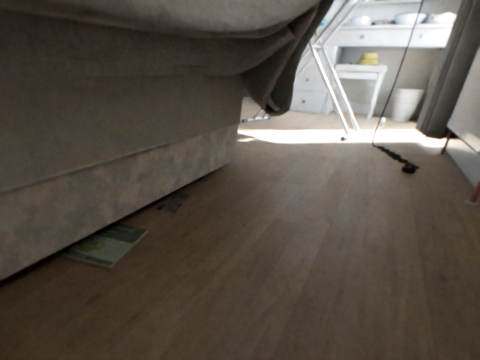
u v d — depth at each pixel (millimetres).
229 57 880
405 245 709
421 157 1521
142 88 656
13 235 493
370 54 2703
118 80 592
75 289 520
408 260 650
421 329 472
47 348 410
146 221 759
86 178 592
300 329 461
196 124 891
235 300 513
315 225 782
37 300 492
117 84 593
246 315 482
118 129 627
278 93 1131
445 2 2636
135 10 436
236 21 669
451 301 536
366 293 545
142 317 469
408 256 665
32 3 328
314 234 737
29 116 461
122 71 592
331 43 2775
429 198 998
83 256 594
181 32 548
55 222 557
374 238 733
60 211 560
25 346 412
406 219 840
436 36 2395
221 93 974
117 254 605
